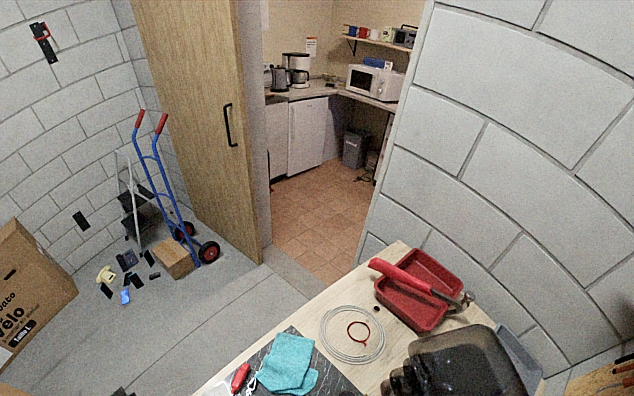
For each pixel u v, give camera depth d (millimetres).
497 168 426
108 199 1678
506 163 398
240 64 596
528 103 257
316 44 1364
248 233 1630
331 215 2098
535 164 344
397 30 947
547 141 287
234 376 672
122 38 717
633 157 178
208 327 1737
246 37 561
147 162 1649
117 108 1103
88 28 570
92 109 996
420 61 331
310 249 1955
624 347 386
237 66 599
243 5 437
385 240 940
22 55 487
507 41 192
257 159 1217
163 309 1789
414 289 759
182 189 1951
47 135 929
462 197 569
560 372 658
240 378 641
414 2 754
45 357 1692
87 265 1976
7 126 710
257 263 1870
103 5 510
